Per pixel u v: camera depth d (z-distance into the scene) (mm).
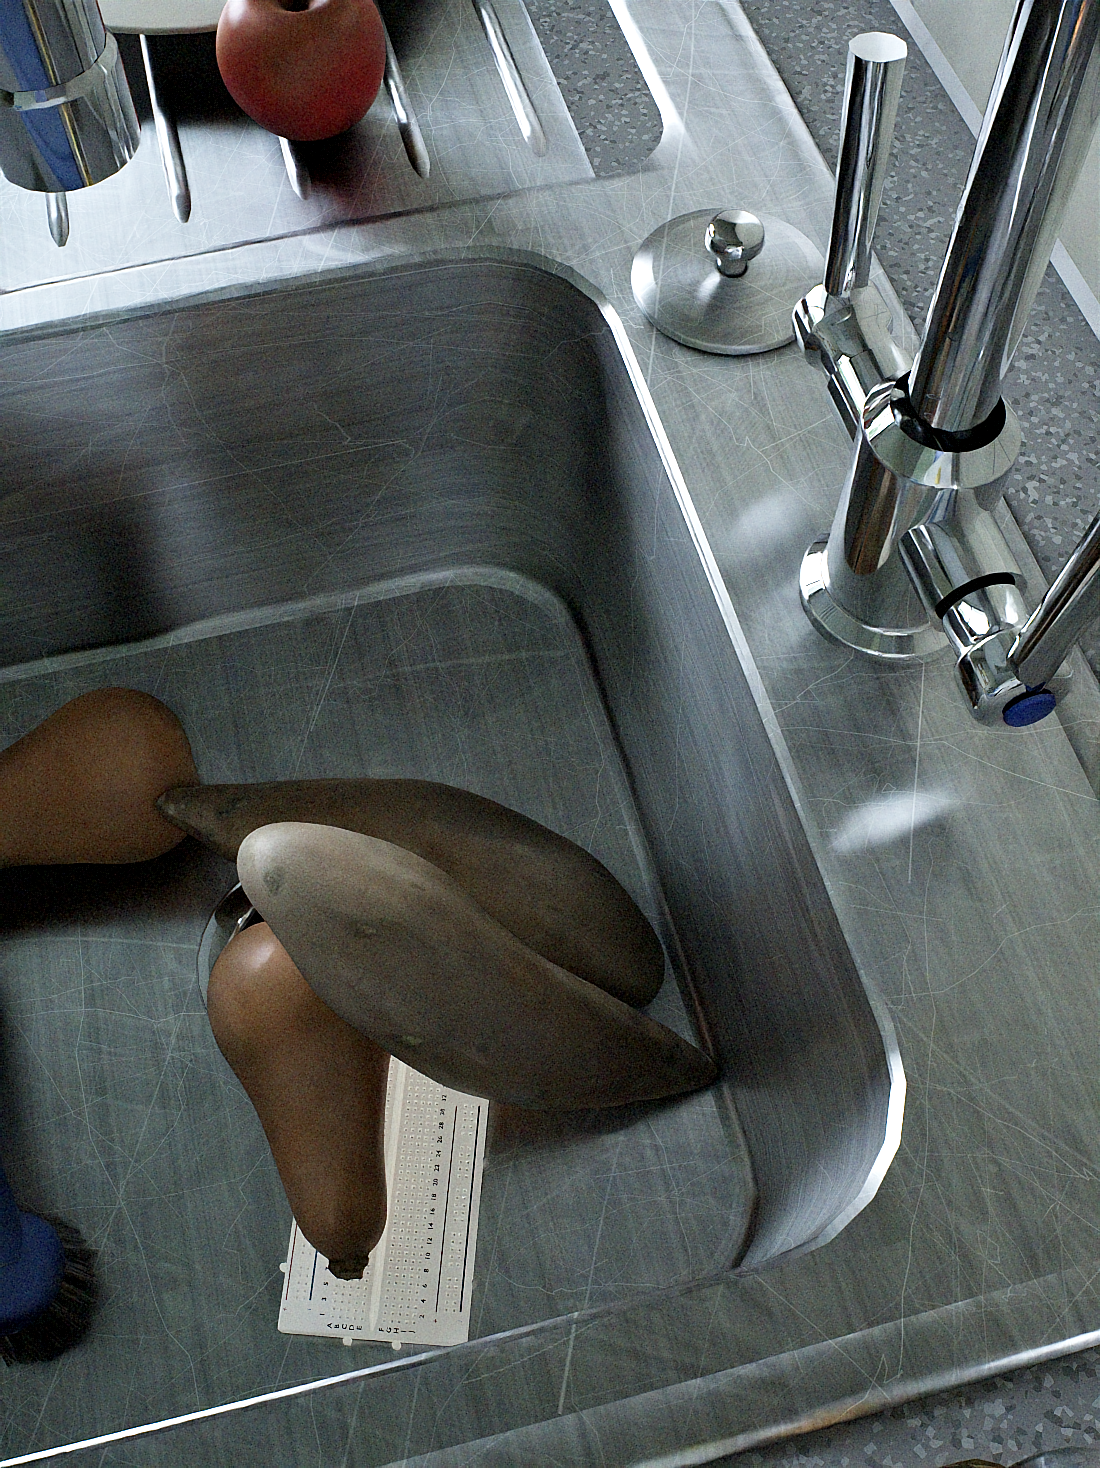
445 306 545
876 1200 365
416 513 631
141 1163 541
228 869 598
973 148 555
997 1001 390
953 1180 367
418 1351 509
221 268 523
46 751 555
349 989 464
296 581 647
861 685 437
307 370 553
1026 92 290
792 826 427
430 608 659
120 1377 505
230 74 527
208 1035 565
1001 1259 358
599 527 582
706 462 478
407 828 539
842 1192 399
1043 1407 343
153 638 650
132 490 579
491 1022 476
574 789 615
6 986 575
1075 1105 376
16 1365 507
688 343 500
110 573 614
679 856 558
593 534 594
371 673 643
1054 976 393
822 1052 439
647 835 599
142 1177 539
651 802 585
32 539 587
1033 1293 353
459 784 616
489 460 613
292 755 624
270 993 495
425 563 659
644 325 507
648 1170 539
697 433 484
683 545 479
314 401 566
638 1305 354
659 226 524
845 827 415
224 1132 547
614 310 511
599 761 621
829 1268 357
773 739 431
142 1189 536
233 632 654
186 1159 542
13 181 247
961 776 422
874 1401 342
